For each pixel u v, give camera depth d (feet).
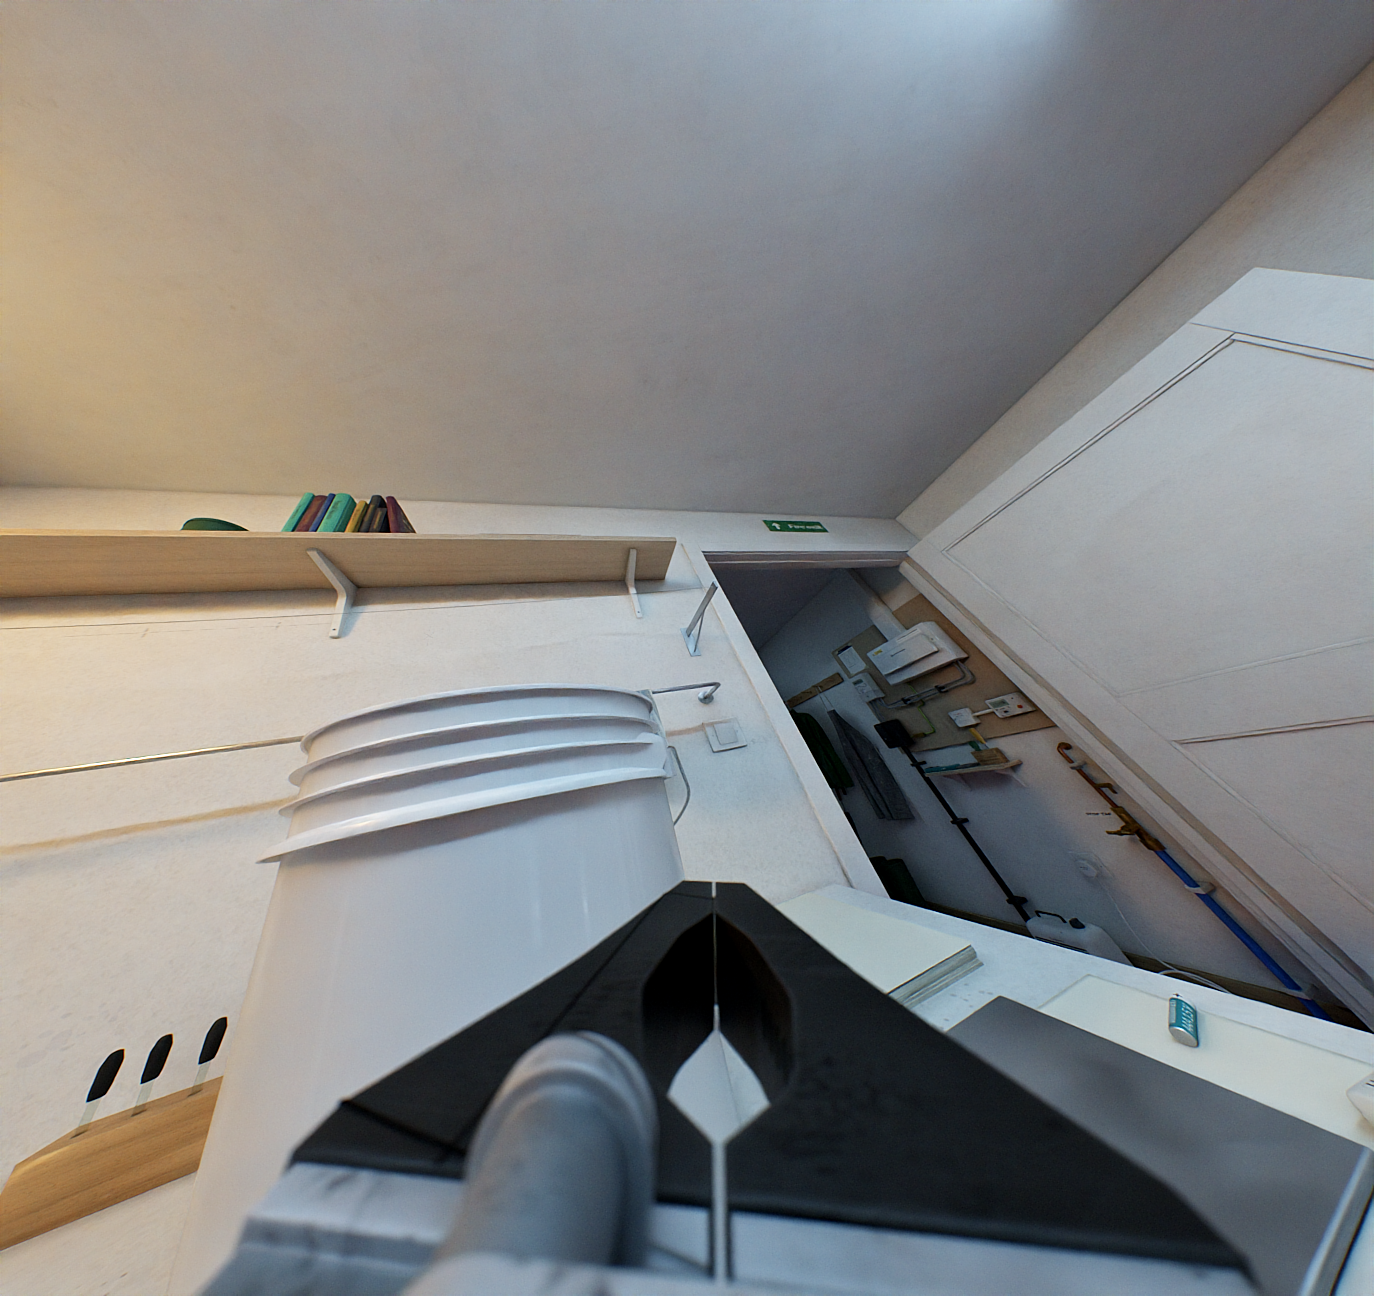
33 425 2.554
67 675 2.061
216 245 2.019
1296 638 2.503
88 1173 0.974
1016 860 4.870
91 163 1.726
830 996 0.187
